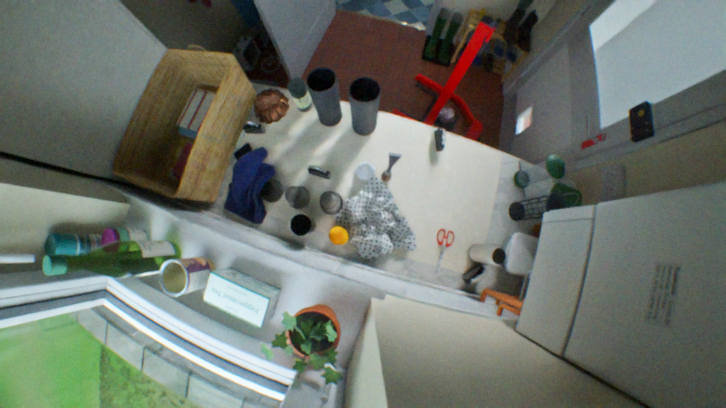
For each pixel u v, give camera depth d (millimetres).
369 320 408
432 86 1871
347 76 1939
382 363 225
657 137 510
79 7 358
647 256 224
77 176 543
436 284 855
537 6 1294
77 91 459
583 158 877
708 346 113
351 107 742
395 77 1939
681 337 145
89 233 407
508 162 916
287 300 497
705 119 343
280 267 505
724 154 296
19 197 235
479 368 254
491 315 567
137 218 515
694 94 378
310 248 851
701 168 362
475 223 884
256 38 1999
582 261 347
